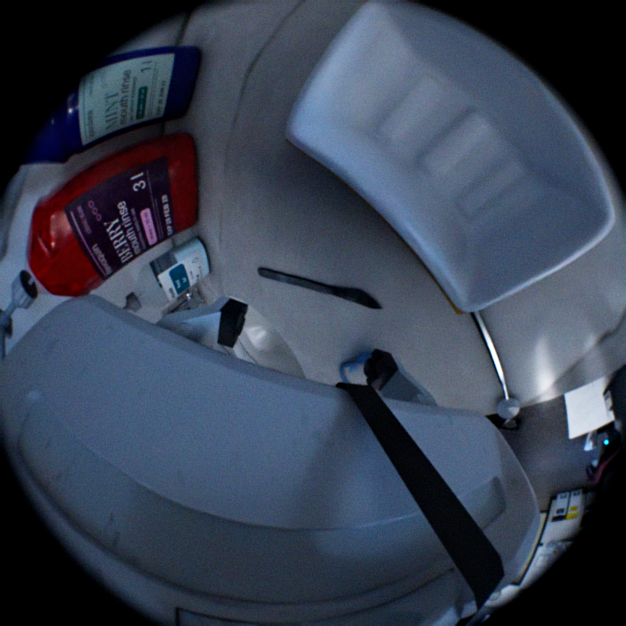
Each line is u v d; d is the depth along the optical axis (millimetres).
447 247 59
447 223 60
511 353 88
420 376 164
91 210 76
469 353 115
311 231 142
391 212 57
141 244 170
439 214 60
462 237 61
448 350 128
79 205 59
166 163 120
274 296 236
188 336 55
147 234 168
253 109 84
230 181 152
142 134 113
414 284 117
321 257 153
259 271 217
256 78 59
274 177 125
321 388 50
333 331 207
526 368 82
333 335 211
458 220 60
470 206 51
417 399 75
